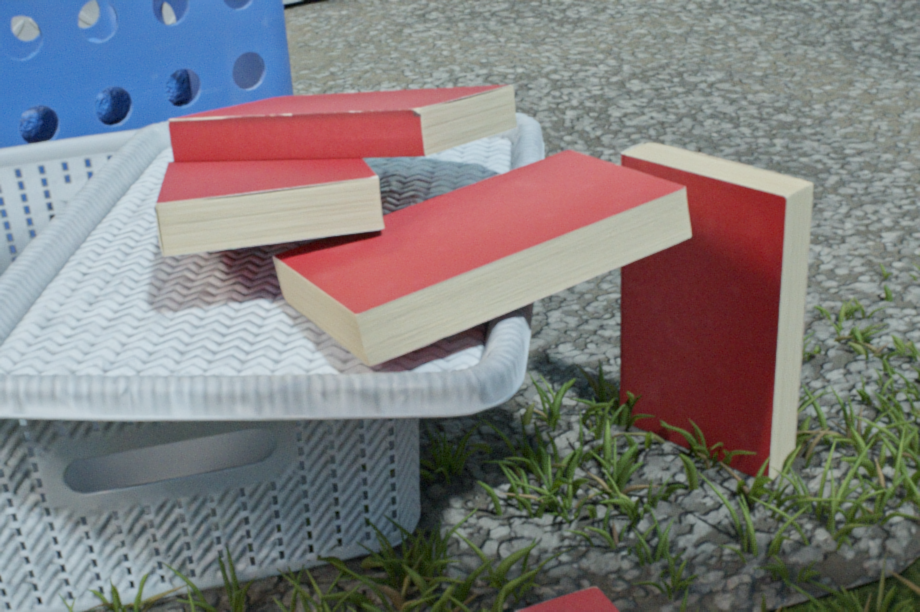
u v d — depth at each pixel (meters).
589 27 1.669
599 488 0.765
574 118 1.357
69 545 0.669
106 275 0.721
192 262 0.729
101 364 0.628
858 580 0.678
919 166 1.183
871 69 1.446
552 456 0.798
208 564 0.696
